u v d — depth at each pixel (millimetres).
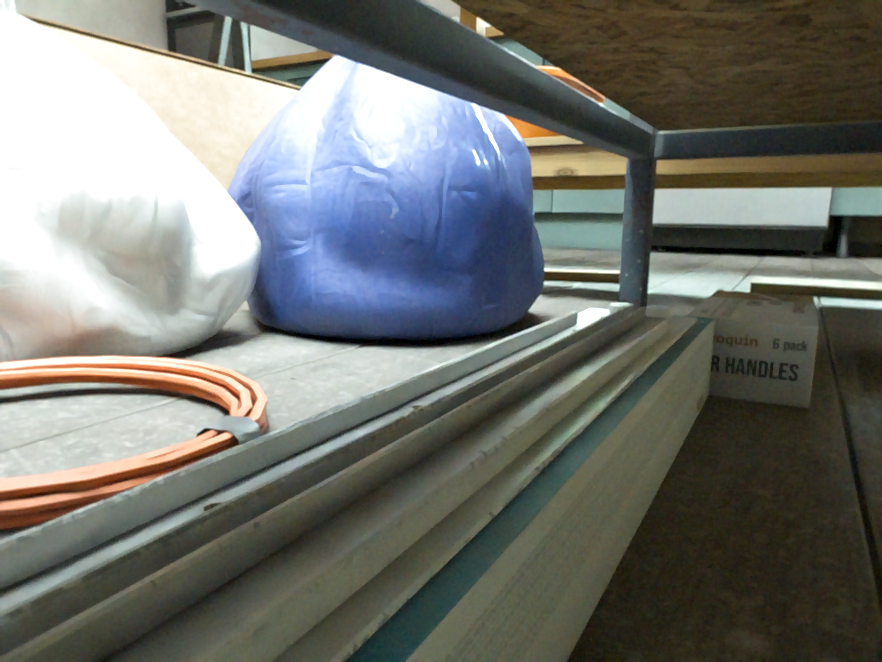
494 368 299
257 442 175
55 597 104
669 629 210
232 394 429
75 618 98
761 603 226
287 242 656
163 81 955
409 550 136
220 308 617
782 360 459
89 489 279
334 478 150
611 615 217
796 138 666
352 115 628
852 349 670
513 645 149
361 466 159
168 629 109
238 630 95
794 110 576
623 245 765
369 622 112
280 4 215
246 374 533
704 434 401
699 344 413
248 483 169
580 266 1749
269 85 1141
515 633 150
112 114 529
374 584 123
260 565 129
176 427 402
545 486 175
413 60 289
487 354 302
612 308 467
